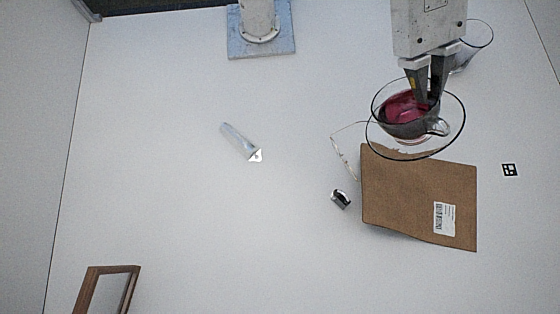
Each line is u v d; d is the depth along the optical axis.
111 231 0.715
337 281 0.657
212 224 0.709
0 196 0.588
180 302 0.659
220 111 0.803
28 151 0.662
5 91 0.616
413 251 0.669
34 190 0.670
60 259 0.700
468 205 0.691
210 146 0.772
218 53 0.862
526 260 0.652
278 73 0.831
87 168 0.769
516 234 0.670
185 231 0.707
